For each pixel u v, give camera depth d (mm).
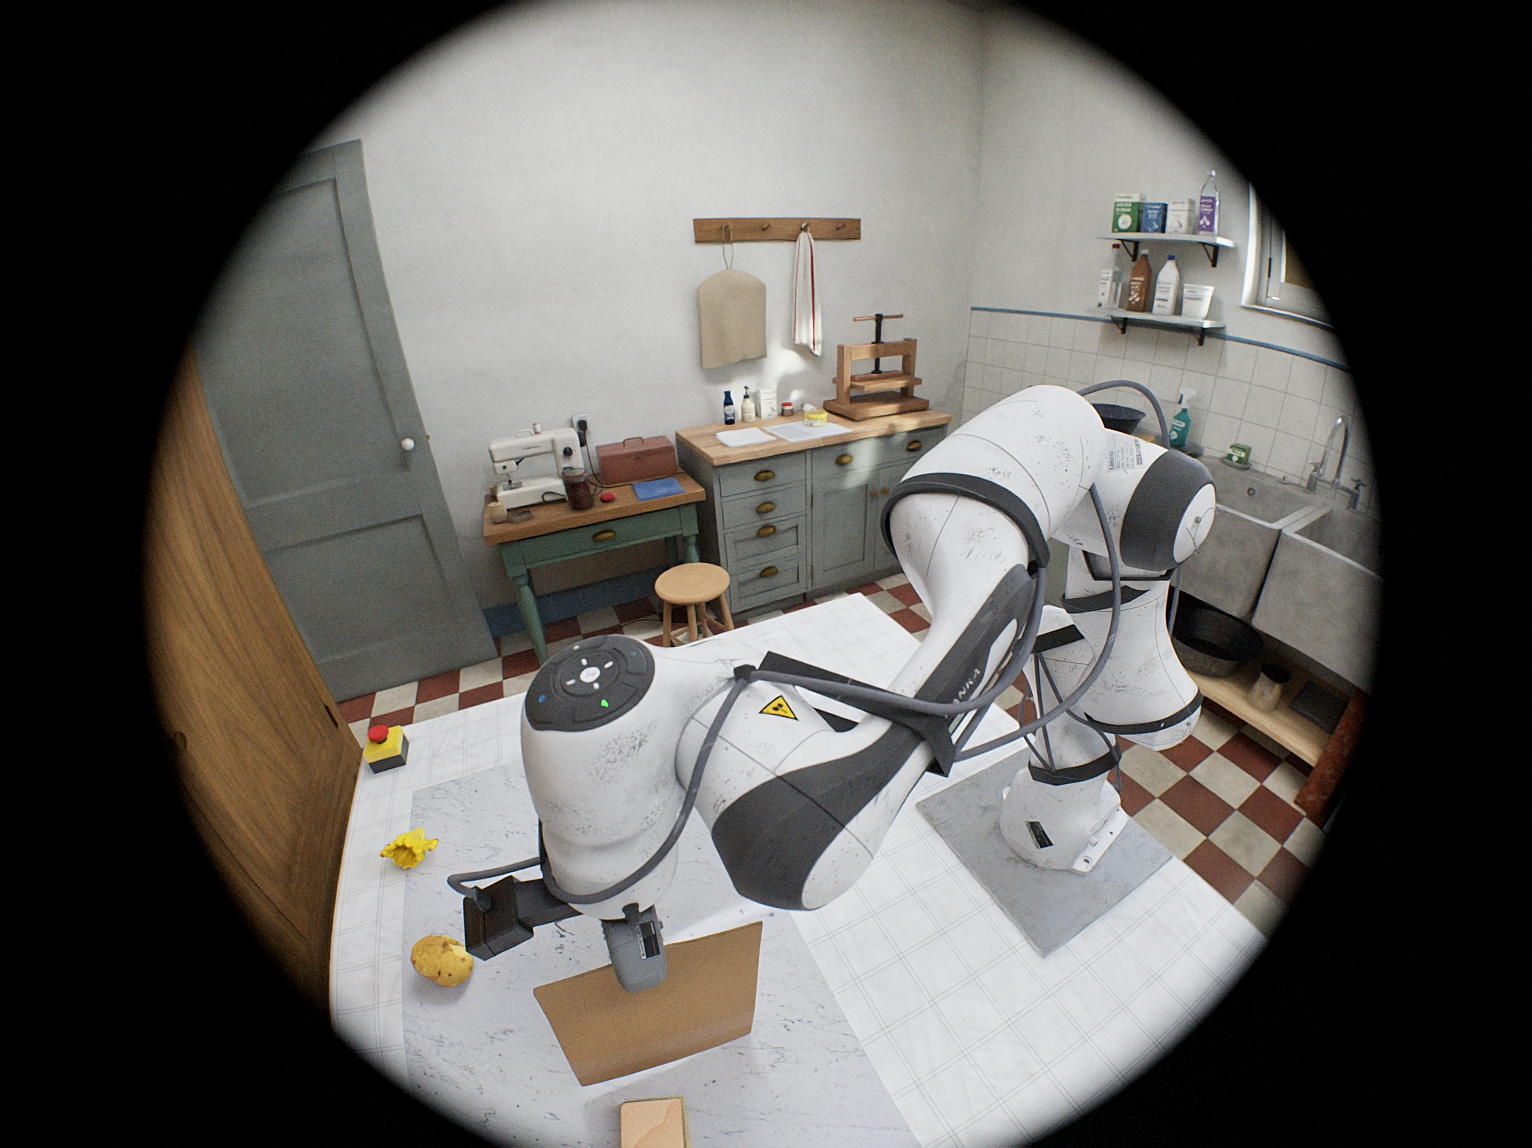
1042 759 740
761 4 2013
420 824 920
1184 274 2018
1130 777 1788
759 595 2690
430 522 2205
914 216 2755
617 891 308
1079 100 2135
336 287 1718
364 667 2322
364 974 677
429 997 658
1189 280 2008
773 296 2637
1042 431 370
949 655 306
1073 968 665
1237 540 1602
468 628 2467
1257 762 1763
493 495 2386
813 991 673
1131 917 714
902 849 856
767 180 2383
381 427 1981
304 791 1080
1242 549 1593
